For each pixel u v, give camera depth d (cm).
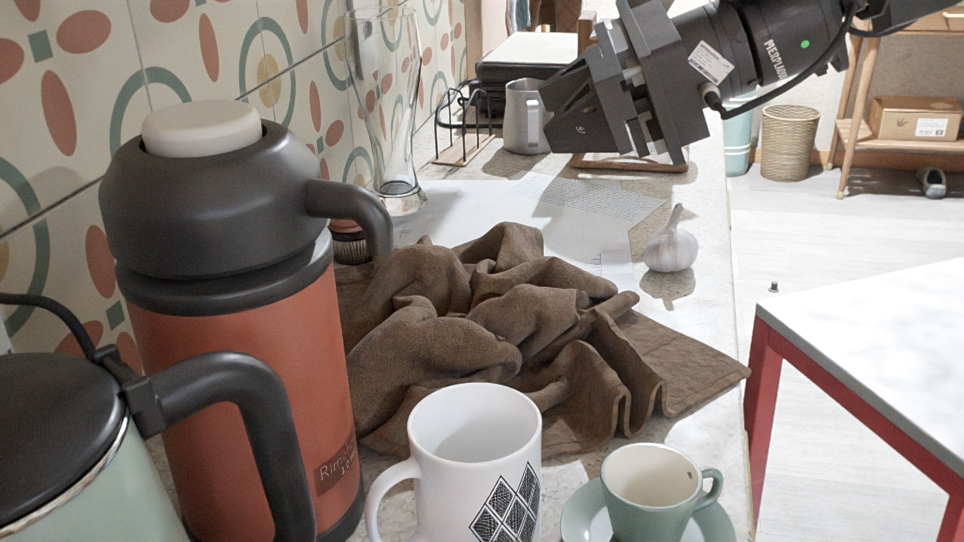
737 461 61.6
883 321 86.7
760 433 96.8
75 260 58.6
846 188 335.5
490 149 124.9
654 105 45.7
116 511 31.8
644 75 44.7
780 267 277.5
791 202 324.9
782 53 46.6
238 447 48.6
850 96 343.8
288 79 88.3
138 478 33.4
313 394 49.7
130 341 65.3
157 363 47.0
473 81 139.4
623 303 78.0
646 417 63.3
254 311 45.1
